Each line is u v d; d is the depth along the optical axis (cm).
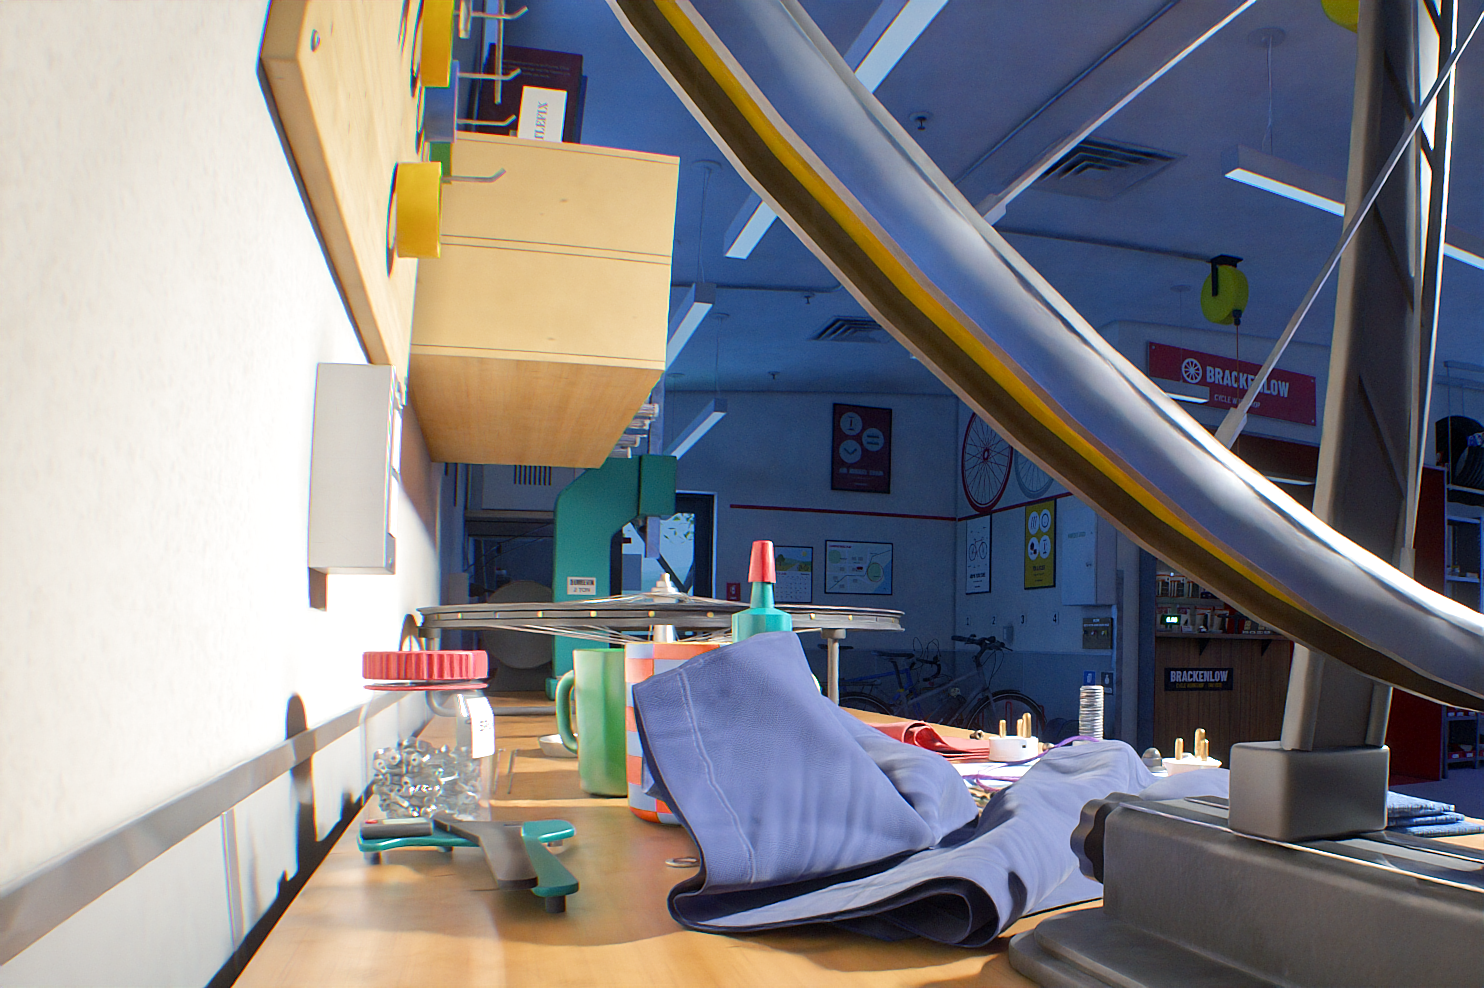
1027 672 761.6
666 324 101.0
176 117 22.7
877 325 624.6
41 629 17.7
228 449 33.0
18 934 15.4
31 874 16.3
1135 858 32.2
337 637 61.2
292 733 46.3
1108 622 663.2
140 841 23.0
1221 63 314.2
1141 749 665.7
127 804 23.0
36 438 16.9
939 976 31.4
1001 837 37.8
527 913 36.5
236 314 32.3
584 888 40.8
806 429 801.3
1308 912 25.5
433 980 28.2
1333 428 27.0
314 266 45.9
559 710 70.5
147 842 23.5
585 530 176.1
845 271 15.9
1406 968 22.6
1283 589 18.2
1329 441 27.1
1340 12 232.1
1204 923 29.2
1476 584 873.4
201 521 30.1
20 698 16.7
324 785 54.4
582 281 96.5
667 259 100.5
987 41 295.0
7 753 16.0
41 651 17.7
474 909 36.5
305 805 48.3
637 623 101.9
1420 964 22.2
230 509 33.8
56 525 18.3
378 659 46.6
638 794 55.7
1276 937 26.5
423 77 63.4
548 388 106.2
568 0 242.8
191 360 27.5
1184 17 284.1
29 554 17.0
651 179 98.9
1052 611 728.8
